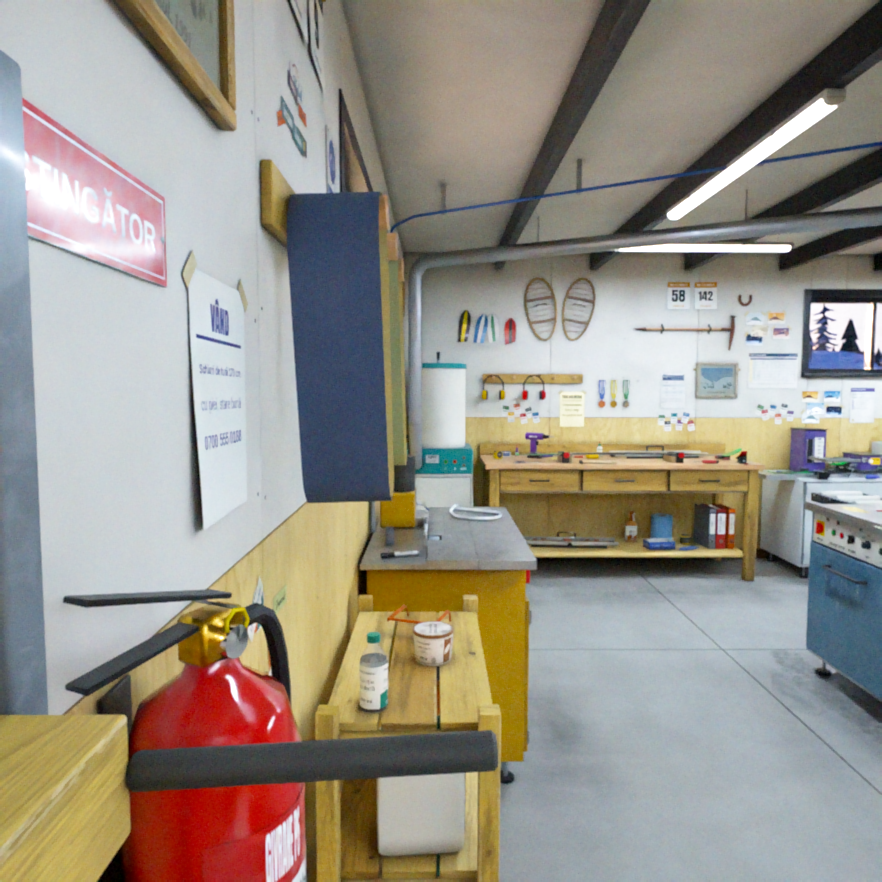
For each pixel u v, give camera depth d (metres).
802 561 5.043
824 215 3.536
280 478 1.166
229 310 0.870
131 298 0.593
